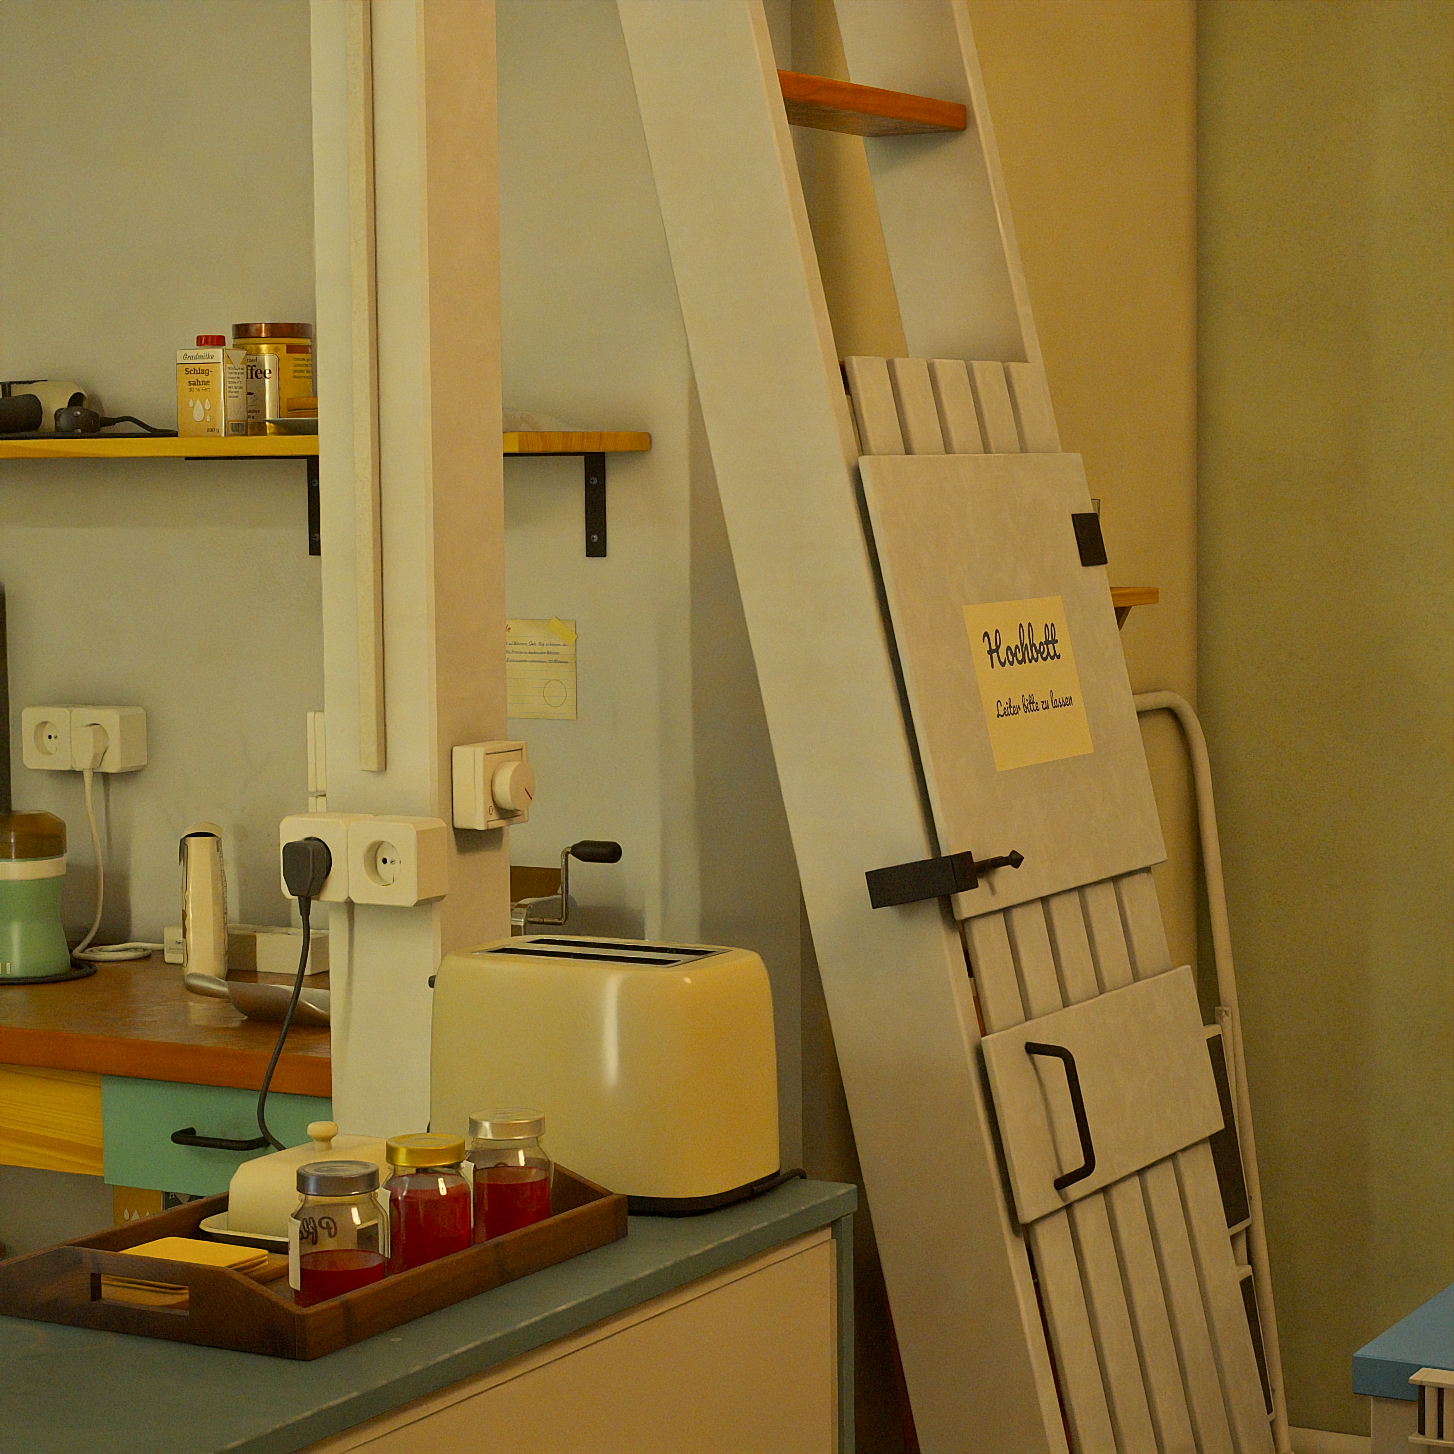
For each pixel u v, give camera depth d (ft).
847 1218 8.908
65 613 12.882
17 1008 11.379
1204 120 14.216
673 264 9.643
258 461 12.377
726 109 9.521
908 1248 9.502
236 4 12.274
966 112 10.680
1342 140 13.926
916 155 10.777
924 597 9.532
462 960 8.849
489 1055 8.784
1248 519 14.250
